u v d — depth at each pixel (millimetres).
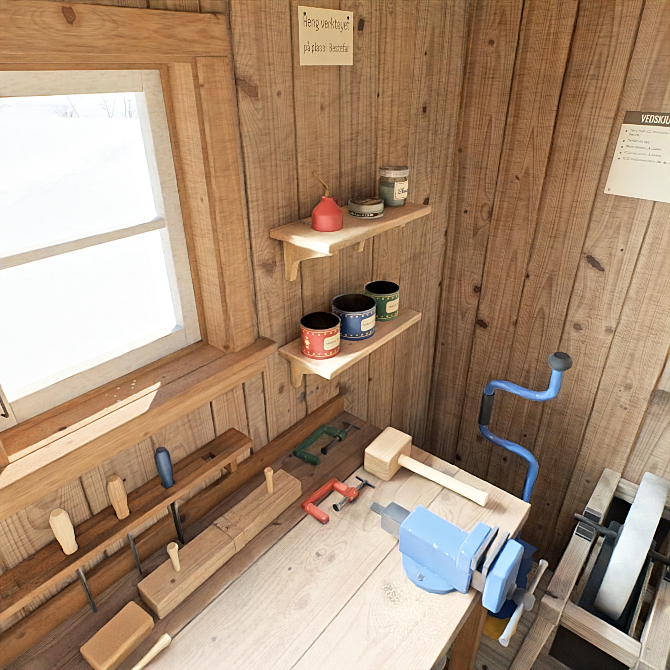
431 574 1001
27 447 814
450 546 966
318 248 986
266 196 1029
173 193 950
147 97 855
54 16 634
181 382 979
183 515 1099
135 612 922
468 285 1755
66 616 935
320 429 1401
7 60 623
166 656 882
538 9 1309
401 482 1248
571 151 1384
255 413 1217
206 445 1106
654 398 1491
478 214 1632
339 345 1183
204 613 951
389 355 1673
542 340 1652
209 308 1058
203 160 885
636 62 1219
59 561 848
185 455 1078
